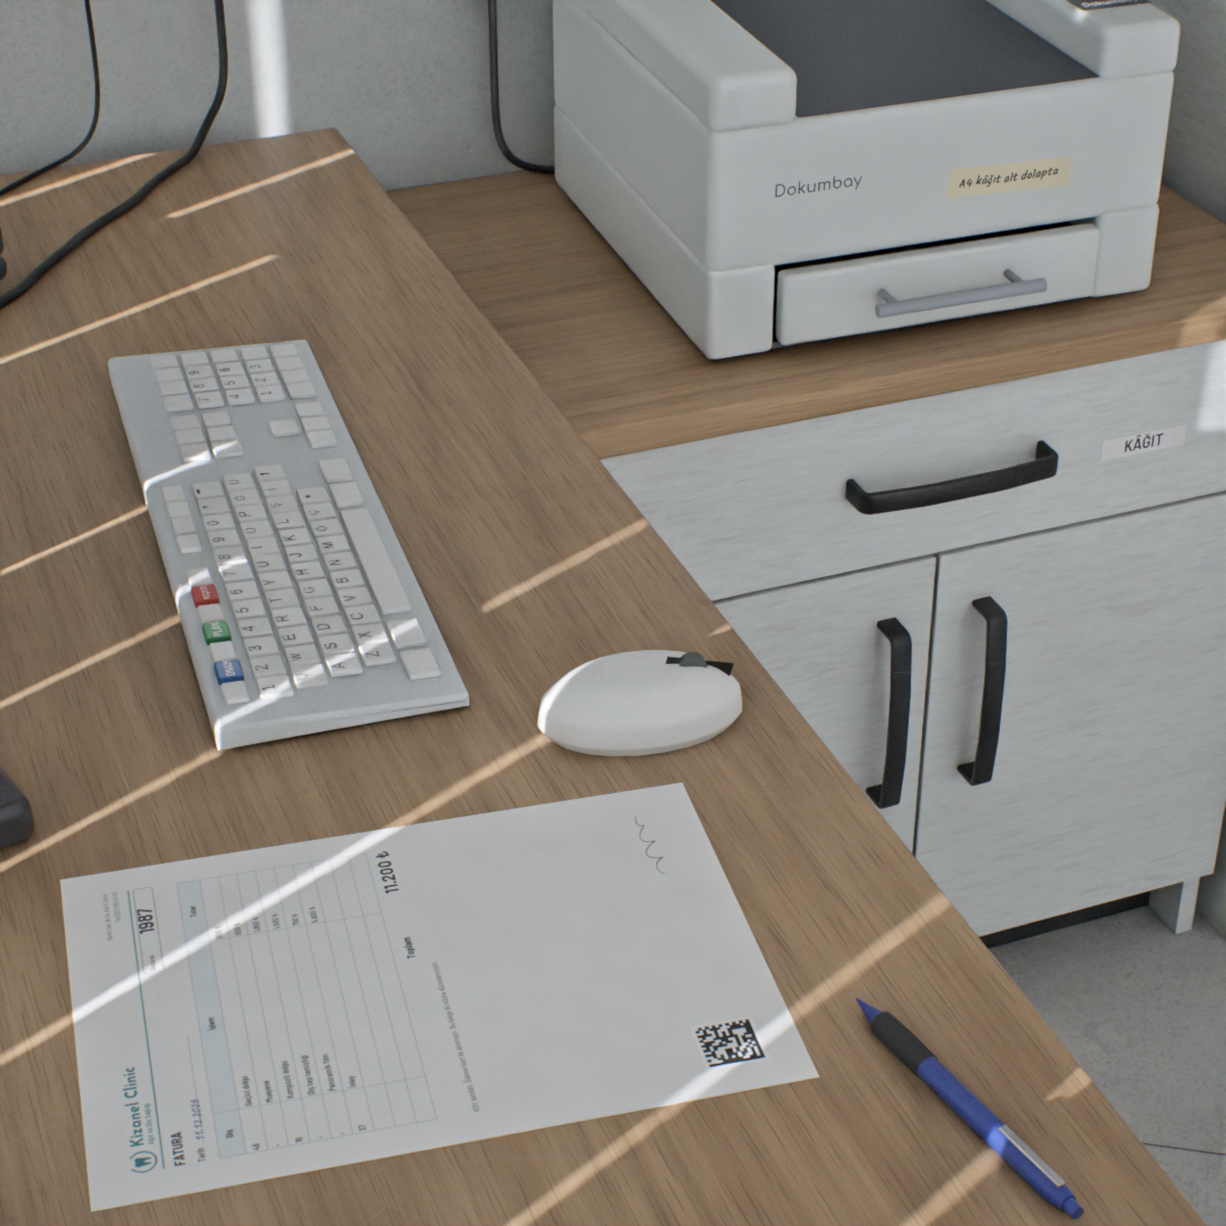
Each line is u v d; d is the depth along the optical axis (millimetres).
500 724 1201
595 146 1861
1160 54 1697
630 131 1772
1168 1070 2044
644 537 1355
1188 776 2060
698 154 1643
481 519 1372
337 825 1131
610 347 1738
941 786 1956
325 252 1688
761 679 1233
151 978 1040
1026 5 1775
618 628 1275
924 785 1949
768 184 1646
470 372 1529
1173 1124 1990
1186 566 1931
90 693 1226
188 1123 966
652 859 1108
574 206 1958
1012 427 1791
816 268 1692
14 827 1110
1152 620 1948
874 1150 952
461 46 1951
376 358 1547
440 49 1946
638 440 1648
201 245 1699
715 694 1181
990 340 1745
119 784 1160
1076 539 1872
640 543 1349
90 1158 950
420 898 1085
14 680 1236
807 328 1707
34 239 1710
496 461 1430
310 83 1920
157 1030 1012
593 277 1841
